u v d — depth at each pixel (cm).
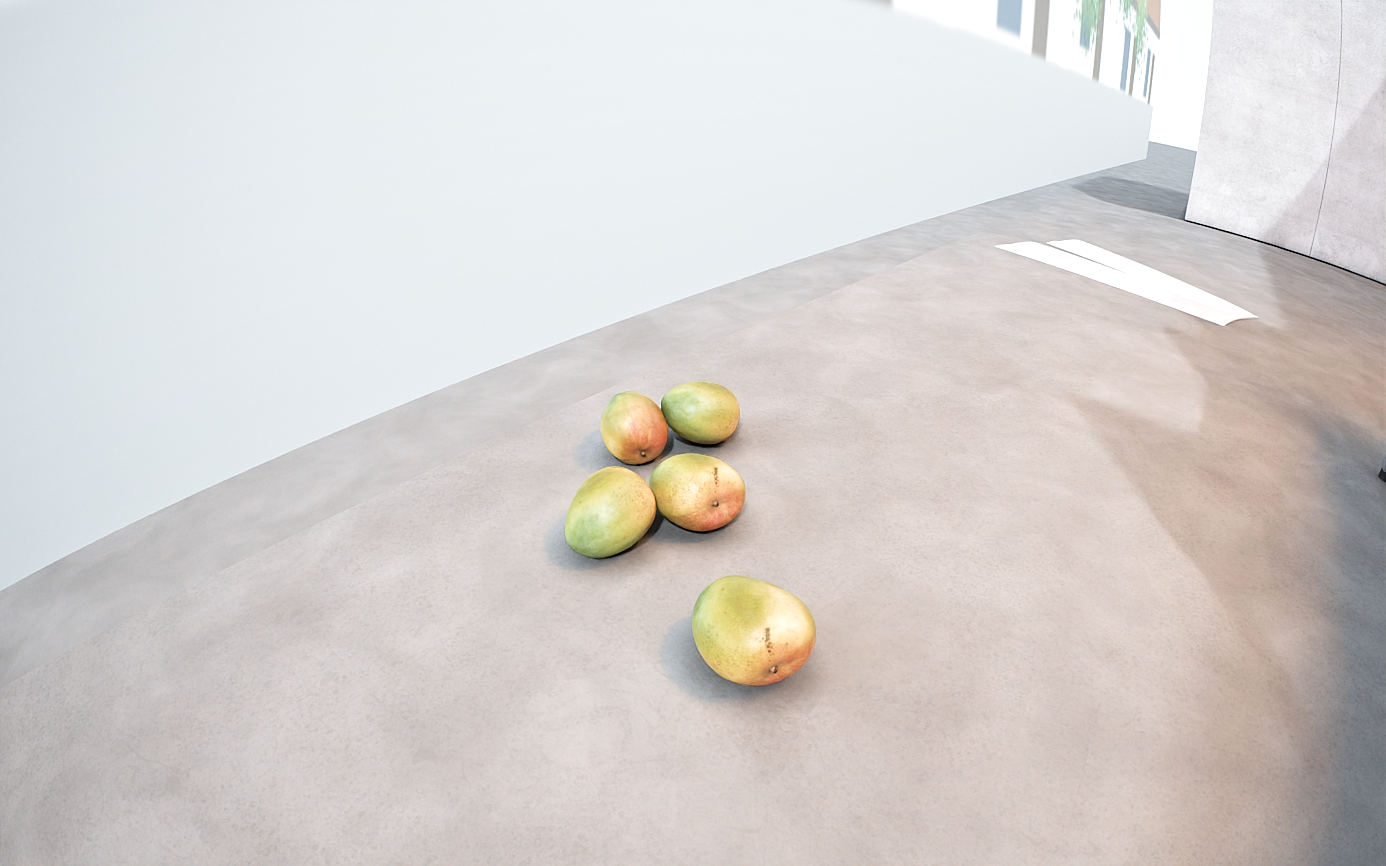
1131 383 151.5
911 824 59.1
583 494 94.0
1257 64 318.1
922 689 74.8
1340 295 259.0
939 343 171.6
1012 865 53.6
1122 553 94.9
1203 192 384.4
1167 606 83.6
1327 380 157.8
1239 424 132.4
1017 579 91.2
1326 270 313.0
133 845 47.7
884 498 110.1
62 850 42.8
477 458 121.4
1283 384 153.8
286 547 96.5
